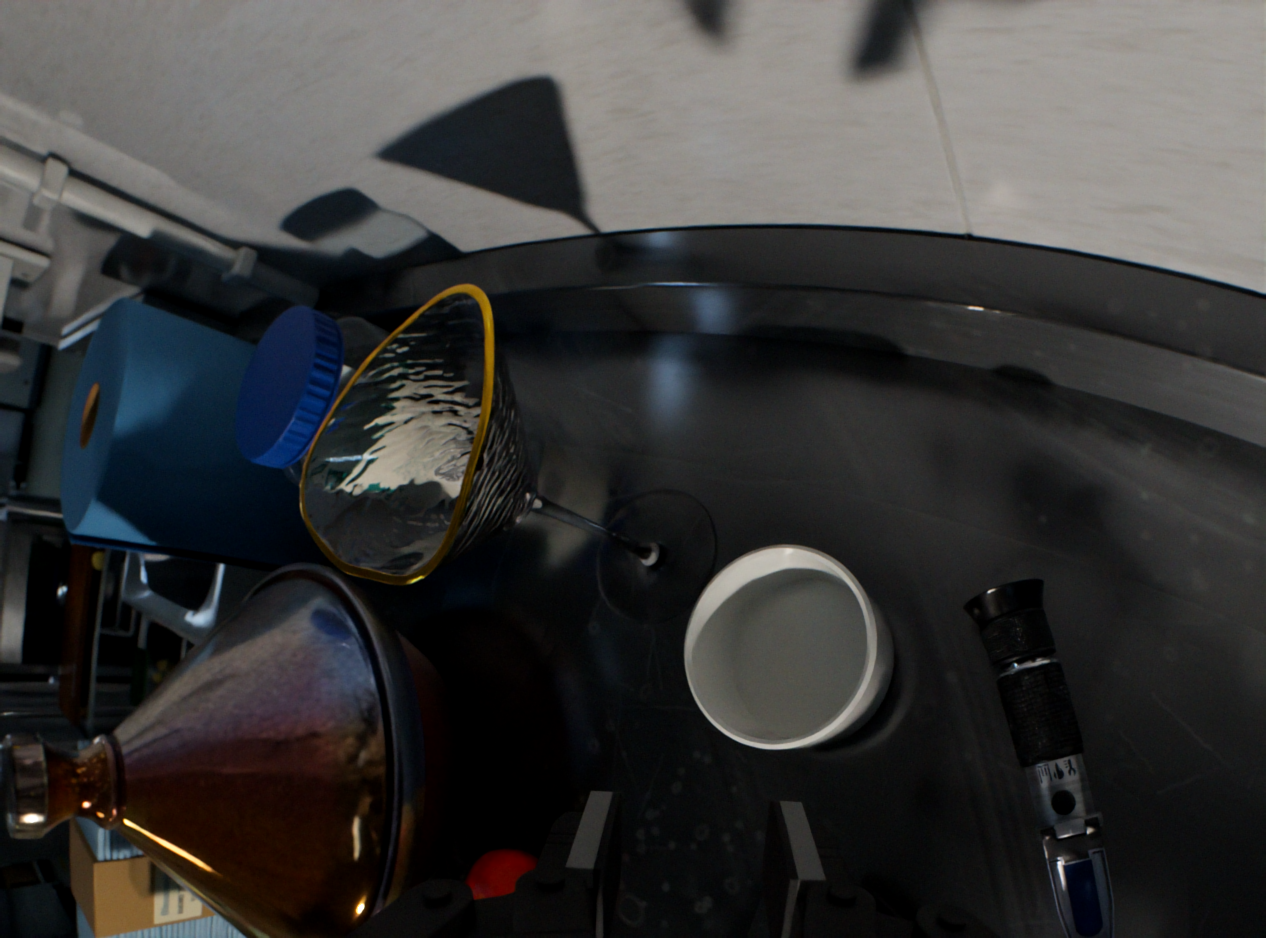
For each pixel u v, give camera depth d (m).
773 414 0.310
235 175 0.252
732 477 0.327
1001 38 0.113
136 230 0.282
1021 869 0.289
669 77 0.164
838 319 0.263
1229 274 0.161
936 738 0.300
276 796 0.331
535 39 0.153
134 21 0.136
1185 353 0.183
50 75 0.159
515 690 0.417
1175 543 0.234
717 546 0.337
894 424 0.283
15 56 0.144
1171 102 0.110
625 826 0.390
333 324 0.273
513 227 0.295
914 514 0.287
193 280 0.410
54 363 3.822
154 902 0.537
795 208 0.228
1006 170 0.164
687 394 0.330
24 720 2.041
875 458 0.290
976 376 0.260
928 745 0.302
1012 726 0.262
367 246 0.337
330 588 0.375
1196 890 0.252
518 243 0.313
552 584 0.392
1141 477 0.235
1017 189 0.171
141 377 0.297
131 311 0.288
